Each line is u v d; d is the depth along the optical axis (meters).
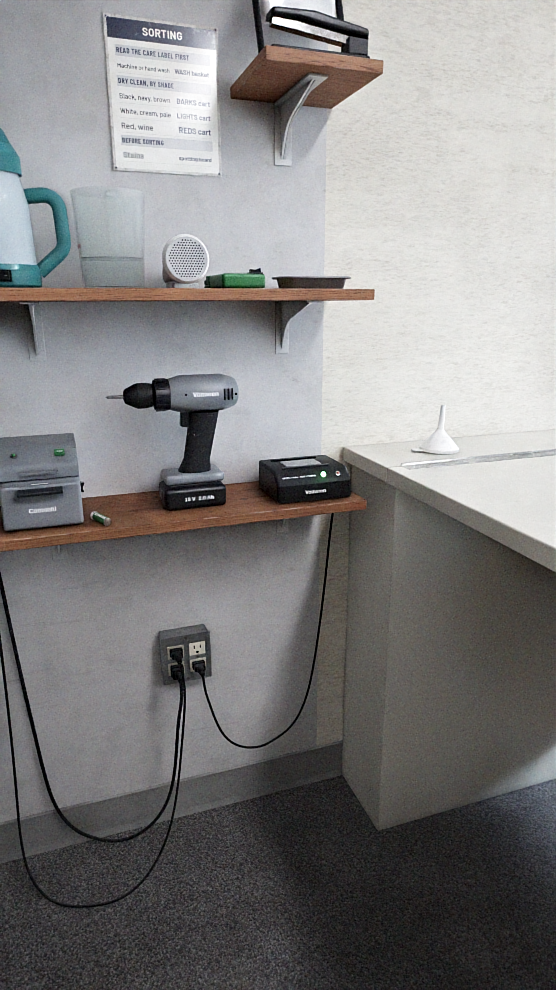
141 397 1.078
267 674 1.475
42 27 1.001
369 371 1.350
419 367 1.386
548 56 1.289
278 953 1.181
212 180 1.144
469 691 1.426
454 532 1.290
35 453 1.036
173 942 1.202
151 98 1.074
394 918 1.247
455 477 1.126
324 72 0.991
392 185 1.256
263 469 1.233
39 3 0.992
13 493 1.016
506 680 1.455
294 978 1.137
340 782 1.601
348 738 1.563
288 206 1.201
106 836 1.441
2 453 1.023
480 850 1.401
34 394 1.144
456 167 1.289
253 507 1.160
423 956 1.174
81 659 1.313
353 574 1.438
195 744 1.463
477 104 1.267
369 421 1.382
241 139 1.142
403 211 1.278
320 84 1.045
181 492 1.132
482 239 1.352
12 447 1.036
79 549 1.249
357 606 1.435
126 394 1.078
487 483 1.087
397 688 1.354
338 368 1.324
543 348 1.480
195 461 1.144
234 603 1.396
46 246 1.086
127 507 1.163
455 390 1.432
